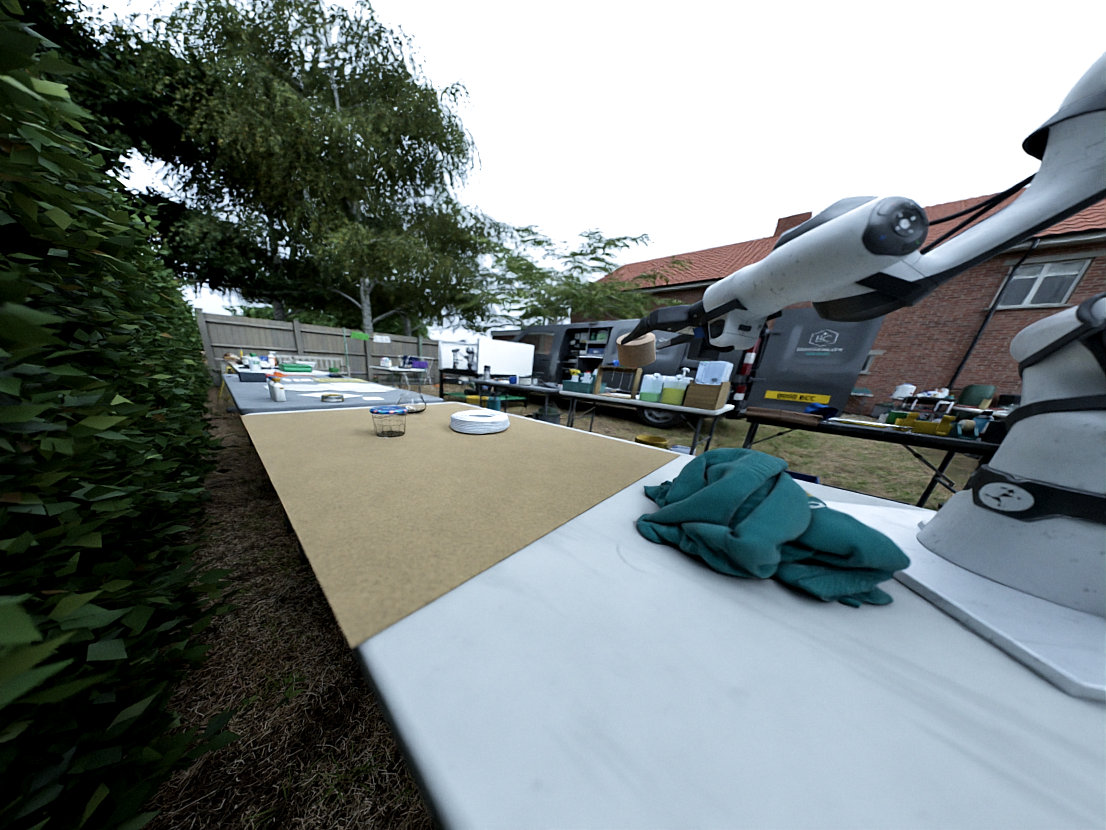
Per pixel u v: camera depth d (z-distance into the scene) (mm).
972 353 6524
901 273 319
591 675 190
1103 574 253
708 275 9725
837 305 363
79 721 387
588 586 268
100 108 5299
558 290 8290
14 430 318
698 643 218
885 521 409
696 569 301
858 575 275
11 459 374
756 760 153
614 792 138
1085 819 139
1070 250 5615
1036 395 298
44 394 377
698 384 1756
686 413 1852
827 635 232
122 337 704
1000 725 177
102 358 725
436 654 198
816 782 146
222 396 4410
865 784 147
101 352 690
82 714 379
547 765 146
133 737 397
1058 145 272
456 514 375
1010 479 295
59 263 622
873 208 253
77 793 370
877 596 269
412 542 312
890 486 2271
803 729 168
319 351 6923
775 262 316
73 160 428
